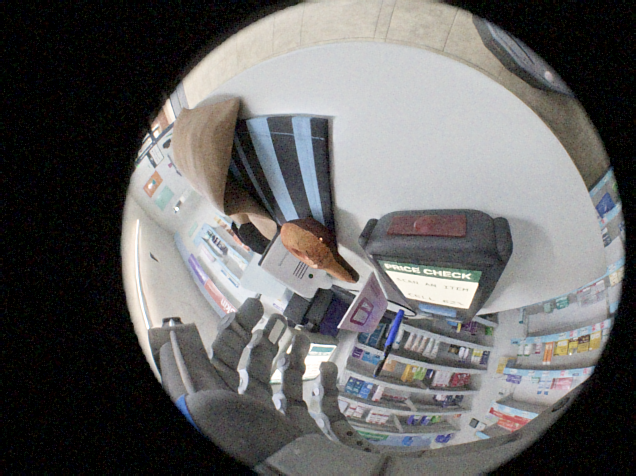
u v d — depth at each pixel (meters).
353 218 0.105
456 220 0.055
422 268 0.067
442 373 0.833
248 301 0.066
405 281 0.090
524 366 0.493
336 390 0.074
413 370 0.837
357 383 0.751
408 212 0.073
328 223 0.118
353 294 0.408
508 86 0.225
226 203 0.087
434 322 1.249
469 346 0.939
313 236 0.102
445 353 1.119
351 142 0.055
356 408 0.652
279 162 0.076
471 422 0.497
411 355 1.090
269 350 0.068
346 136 0.053
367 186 0.075
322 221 0.120
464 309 0.098
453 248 0.051
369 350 0.863
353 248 0.148
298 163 0.072
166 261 0.872
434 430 0.578
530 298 0.087
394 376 0.981
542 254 0.051
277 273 0.170
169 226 1.408
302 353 0.083
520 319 0.661
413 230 0.062
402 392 0.835
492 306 0.134
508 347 0.778
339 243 0.151
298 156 0.067
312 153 0.063
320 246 0.106
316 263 0.114
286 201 0.115
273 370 0.294
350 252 0.160
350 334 1.138
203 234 1.941
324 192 0.087
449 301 0.091
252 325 0.062
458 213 0.058
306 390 0.825
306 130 0.052
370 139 0.051
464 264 0.052
